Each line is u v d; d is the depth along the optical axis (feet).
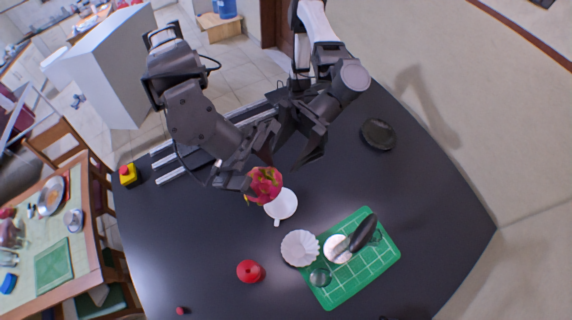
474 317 1.477
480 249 1.953
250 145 0.996
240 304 1.764
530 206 1.996
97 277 2.058
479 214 2.203
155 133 6.388
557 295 0.862
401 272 1.913
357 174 2.500
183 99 0.696
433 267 1.908
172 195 2.302
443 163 2.611
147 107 6.804
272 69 7.984
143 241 2.000
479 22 1.812
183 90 0.690
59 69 7.375
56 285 1.844
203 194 2.329
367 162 2.585
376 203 2.321
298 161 1.395
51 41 8.801
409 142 2.767
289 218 2.230
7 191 4.808
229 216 2.218
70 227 2.333
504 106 2.025
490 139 2.439
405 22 2.920
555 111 1.388
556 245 1.217
